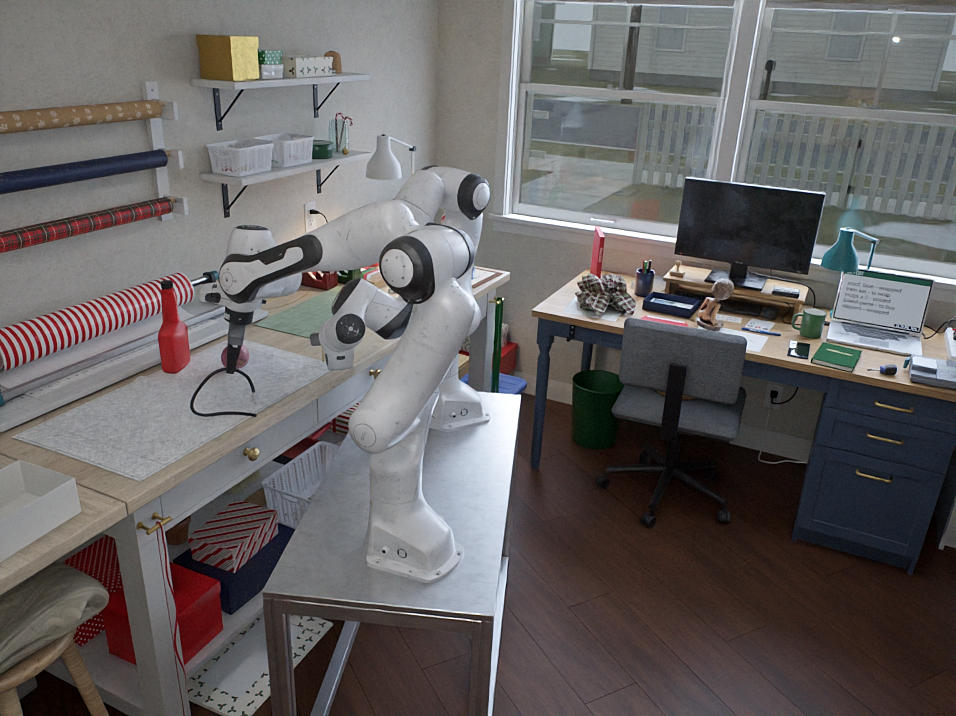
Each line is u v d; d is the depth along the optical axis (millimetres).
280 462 2911
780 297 3101
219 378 2043
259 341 2292
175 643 1731
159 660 1757
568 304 3203
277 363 2146
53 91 2034
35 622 1486
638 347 2802
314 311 2535
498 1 3501
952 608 2688
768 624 2578
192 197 2535
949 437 2609
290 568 1628
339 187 3239
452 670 2340
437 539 1628
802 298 3092
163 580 1714
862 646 2502
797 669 2400
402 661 2365
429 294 1382
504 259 3928
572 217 3745
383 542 1638
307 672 2310
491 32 3563
